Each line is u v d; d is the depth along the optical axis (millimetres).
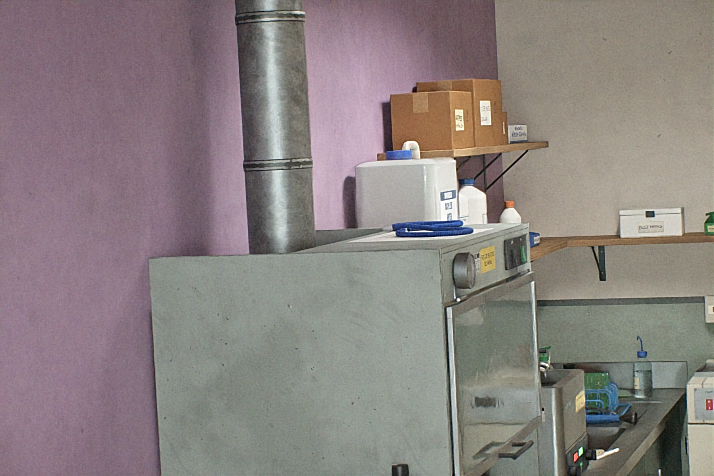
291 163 3880
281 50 3867
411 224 3990
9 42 3111
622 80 6577
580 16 6607
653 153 6562
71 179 3321
